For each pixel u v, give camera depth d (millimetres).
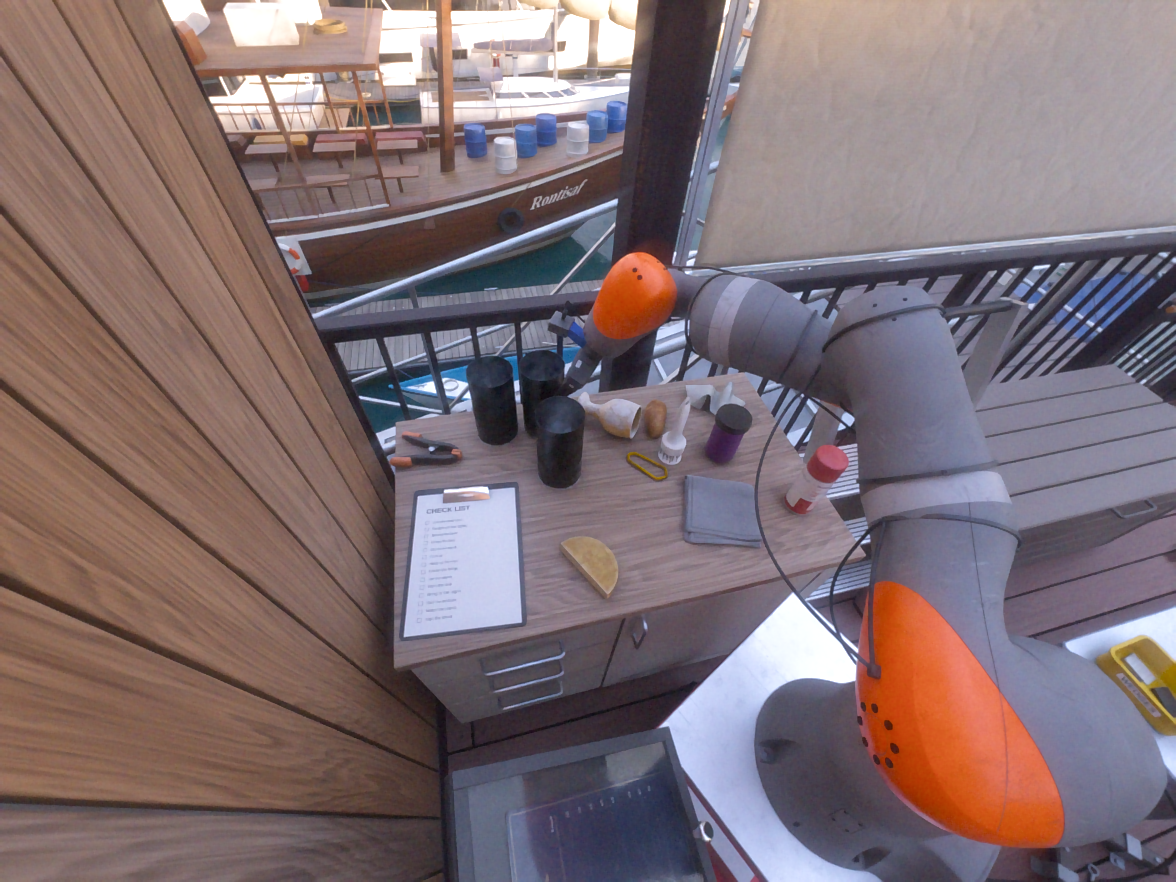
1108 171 1194
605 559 921
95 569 320
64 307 328
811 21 794
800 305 668
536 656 1011
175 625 386
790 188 1016
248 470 538
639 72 842
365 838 699
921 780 394
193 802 374
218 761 410
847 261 1213
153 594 367
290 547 611
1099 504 1381
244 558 502
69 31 371
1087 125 1078
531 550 956
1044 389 1702
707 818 1067
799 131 931
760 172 976
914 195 1103
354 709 738
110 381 359
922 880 581
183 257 478
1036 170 1138
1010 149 1077
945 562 450
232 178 612
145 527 370
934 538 465
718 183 975
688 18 751
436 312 1042
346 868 621
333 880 580
